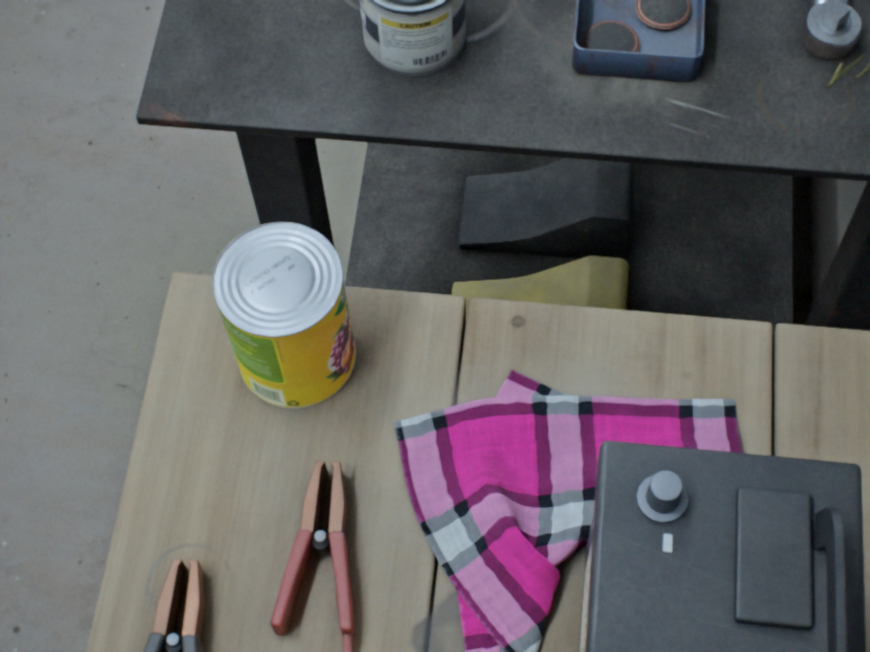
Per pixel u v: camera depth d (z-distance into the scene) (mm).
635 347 917
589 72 1013
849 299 1225
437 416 896
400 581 850
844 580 635
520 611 828
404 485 878
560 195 1672
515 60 1026
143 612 845
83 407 1856
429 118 1004
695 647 666
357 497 875
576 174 1668
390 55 1005
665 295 1683
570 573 849
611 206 1625
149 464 889
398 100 1012
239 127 1008
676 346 917
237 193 2003
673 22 1031
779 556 679
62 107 2080
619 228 1635
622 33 1026
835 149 984
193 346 926
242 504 875
